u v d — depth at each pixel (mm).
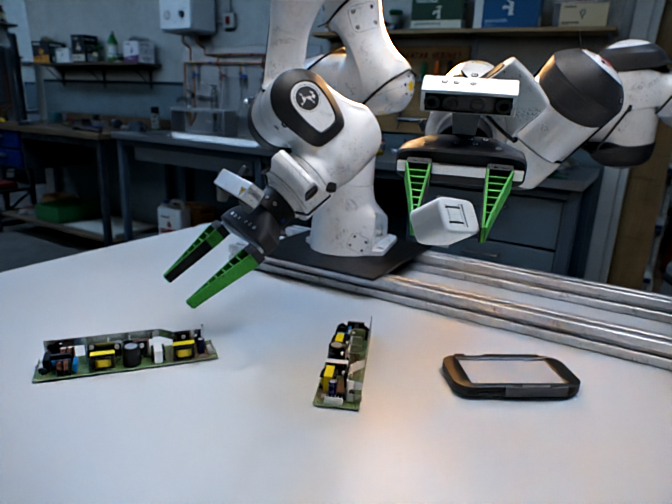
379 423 582
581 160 2442
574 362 748
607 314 935
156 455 513
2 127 3774
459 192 2216
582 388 678
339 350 691
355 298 951
